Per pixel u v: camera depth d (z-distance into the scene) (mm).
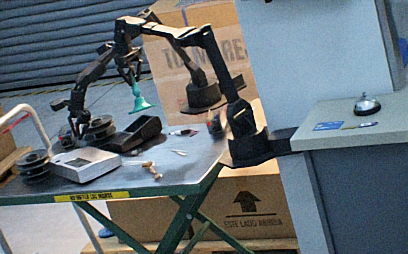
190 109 3760
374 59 3023
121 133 3598
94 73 3567
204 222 3703
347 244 3039
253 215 4037
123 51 3330
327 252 3397
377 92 3066
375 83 3055
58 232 5060
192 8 4808
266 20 3109
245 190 3999
